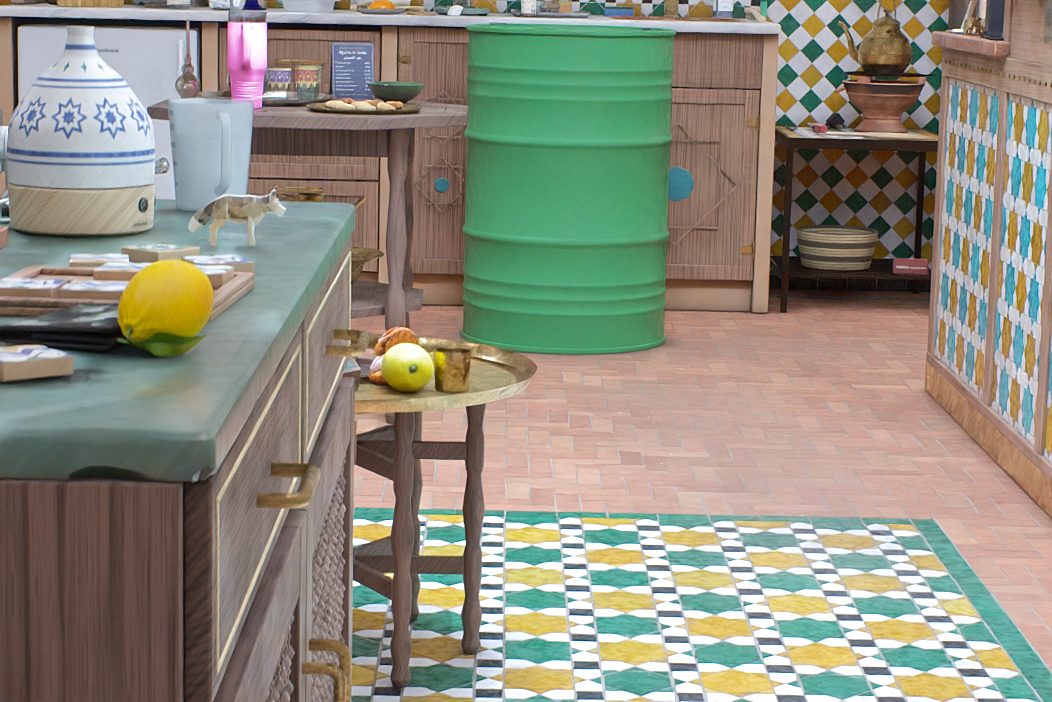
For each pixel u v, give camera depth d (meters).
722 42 7.192
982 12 7.572
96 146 2.227
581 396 5.865
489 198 6.519
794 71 7.783
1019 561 4.323
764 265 7.307
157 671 1.366
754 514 4.645
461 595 4.003
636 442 5.319
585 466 5.054
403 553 3.451
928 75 7.469
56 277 1.914
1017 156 5.085
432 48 7.191
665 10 7.647
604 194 6.434
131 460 1.345
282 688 1.864
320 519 2.183
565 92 6.372
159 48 7.178
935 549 4.398
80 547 1.353
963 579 4.185
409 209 5.807
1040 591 4.118
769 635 3.806
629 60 6.403
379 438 3.698
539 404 5.745
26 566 1.355
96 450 1.346
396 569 3.461
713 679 3.564
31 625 1.360
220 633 1.432
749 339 6.823
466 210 6.664
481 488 3.625
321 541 2.280
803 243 7.520
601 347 6.506
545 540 4.398
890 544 4.427
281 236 2.291
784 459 5.169
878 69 7.531
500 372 3.672
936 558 4.336
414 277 7.342
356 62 5.813
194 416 1.390
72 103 2.230
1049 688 3.561
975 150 5.538
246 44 5.324
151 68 7.188
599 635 3.783
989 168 5.377
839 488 4.896
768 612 3.941
